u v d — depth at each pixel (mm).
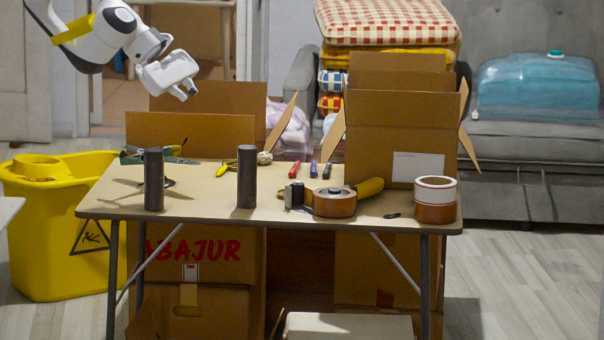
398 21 5764
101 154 5369
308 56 6326
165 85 3694
